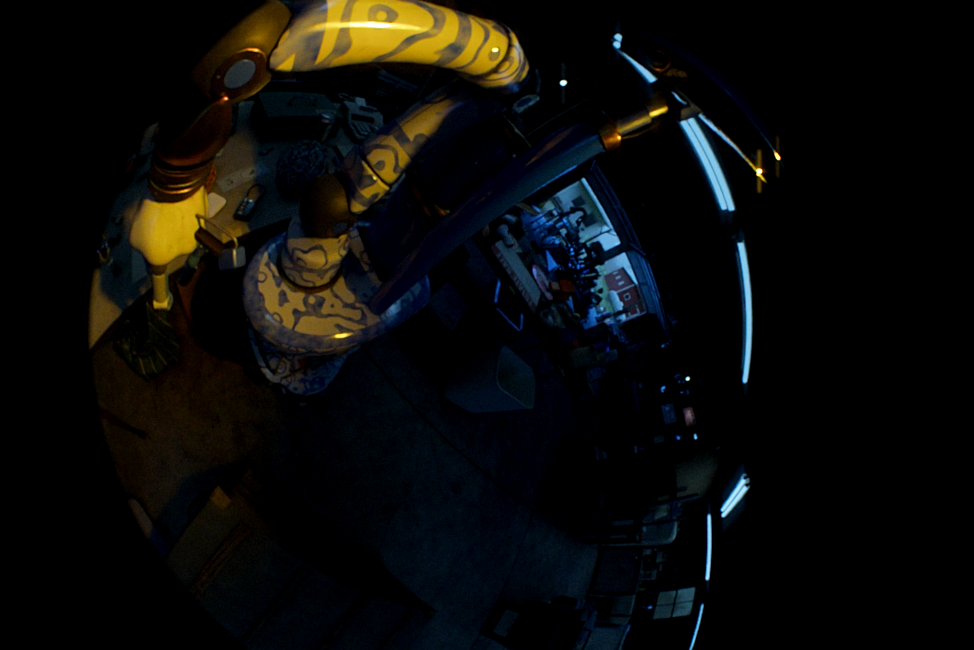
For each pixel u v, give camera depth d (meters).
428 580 0.743
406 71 1.061
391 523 0.823
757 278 0.885
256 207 0.270
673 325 4.168
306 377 0.646
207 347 0.450
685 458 1.192
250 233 0.261
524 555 1.326
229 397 0.493
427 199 0.367
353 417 0.945
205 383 0.407
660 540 1.756
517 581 1.124
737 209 0.496
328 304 0.387
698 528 1.625
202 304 0.419
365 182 0.234
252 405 0.575
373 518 0.774
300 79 0.503
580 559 1.917
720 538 1.086
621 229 6.082
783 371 0.618
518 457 1.777
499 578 1.045
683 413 3.921
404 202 0.401
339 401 0.920
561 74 1.890
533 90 0.168
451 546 0.975
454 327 1.689
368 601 0.255
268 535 0.204
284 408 0.694
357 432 0.930
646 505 1.130
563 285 1.419
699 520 1.756
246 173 0.235
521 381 1.490
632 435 4.707
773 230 0.954
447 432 1.348
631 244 6.021
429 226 0.416
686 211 1.723
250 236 0.267
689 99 0.060
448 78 1.418
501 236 1.162
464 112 0.192
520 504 1.564
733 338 1.653
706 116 0.061
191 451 0.245
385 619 0.237
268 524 0.246
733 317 1.560
